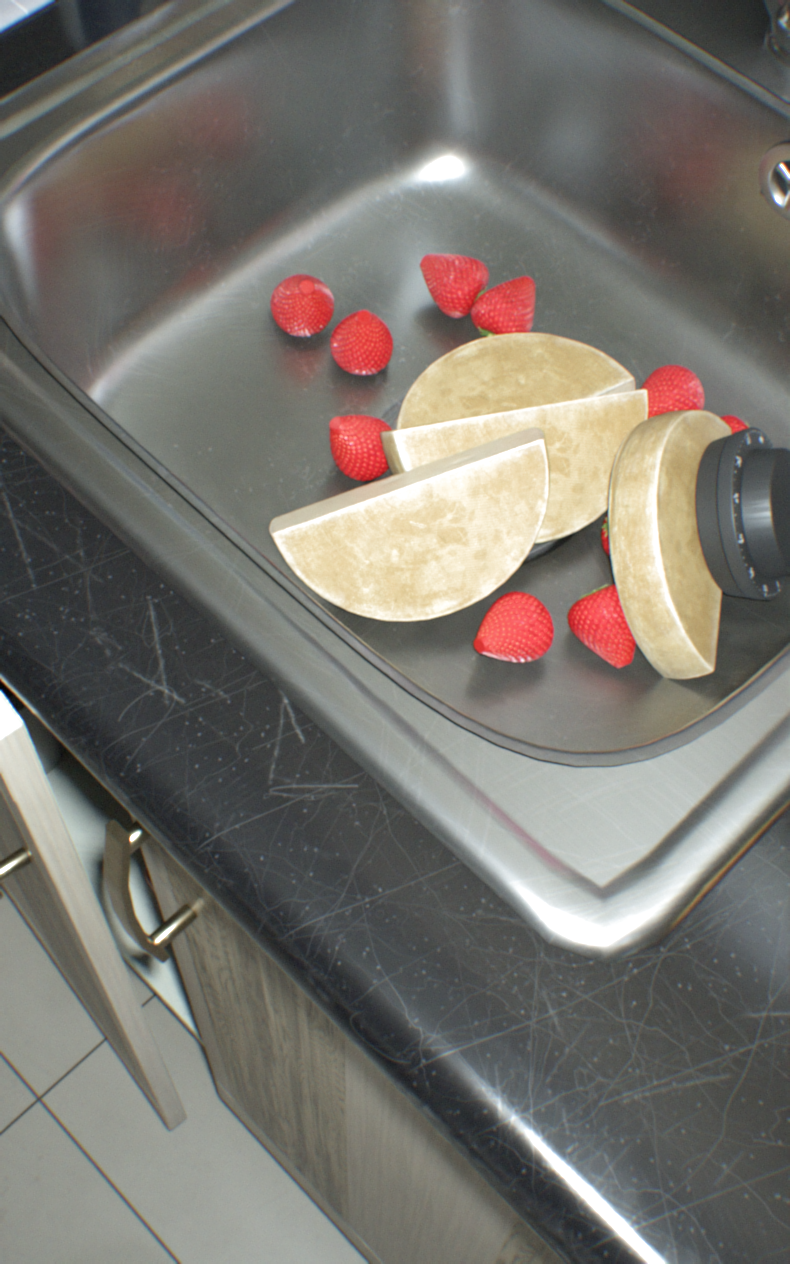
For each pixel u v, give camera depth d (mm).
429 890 542
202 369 843
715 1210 489
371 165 895
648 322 863
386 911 537
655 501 715
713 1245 483
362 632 764
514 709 745
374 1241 1079
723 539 723
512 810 555
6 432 640
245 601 594
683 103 785
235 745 569
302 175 865
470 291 847
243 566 606
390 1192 881
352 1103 788
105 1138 1323
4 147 723
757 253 806
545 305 877
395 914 537
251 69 789
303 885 542
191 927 819
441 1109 512
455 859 548
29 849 763
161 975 1275
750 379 840
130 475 626
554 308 876
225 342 852
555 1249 499
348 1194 1025
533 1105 504
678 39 771
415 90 871
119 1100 1339
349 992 527
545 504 734
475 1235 761
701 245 832
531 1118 502
